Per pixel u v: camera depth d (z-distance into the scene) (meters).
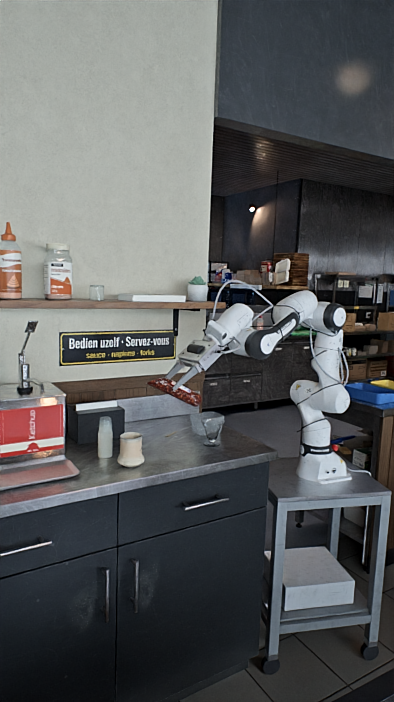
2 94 1.586
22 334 1.724
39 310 1.743
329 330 1.838
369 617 1.919
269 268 6.668
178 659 1.633
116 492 1.388
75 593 1.399
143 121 1.846
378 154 2.488
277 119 2.131
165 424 1.962
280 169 6.000
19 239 1.675
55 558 1.352
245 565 1.734
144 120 1.848
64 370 1.822
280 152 5.232
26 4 1.586
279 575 1.803
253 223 7.367
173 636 1.608
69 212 1.750
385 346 7.161
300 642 2.042
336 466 1.943
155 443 1.729
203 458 1.598
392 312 7.639
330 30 2.214
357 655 1.983
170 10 1.841
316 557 2.110
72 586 1.391
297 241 6.574
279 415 5.566
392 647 2.034
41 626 1.359
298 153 5.248
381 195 7.306
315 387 1.909
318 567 2.036
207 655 1.699
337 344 1.891
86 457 1.571
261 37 2.030
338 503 1.813
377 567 1.890
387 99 2.466
